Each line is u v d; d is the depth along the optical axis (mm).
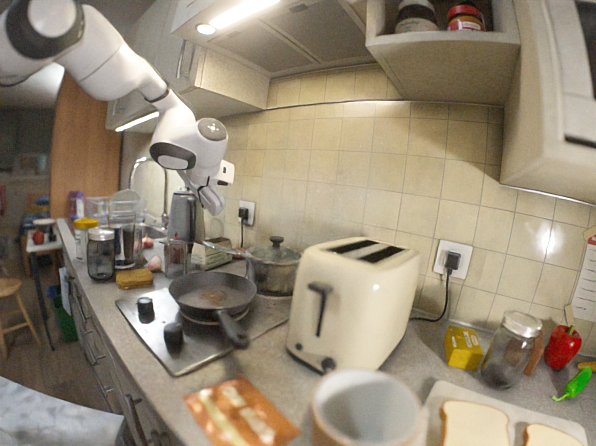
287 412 296
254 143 934
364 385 244
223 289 615
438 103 551
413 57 379
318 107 759
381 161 661
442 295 590
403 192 634
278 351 431
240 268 831
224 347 412
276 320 527
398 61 408
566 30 137
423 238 612
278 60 699
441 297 591
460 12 318
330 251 430
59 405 291
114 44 293
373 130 665
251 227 976
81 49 252
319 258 375
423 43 326
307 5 416
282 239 682
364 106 671
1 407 209
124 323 427
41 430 223
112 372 588
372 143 671
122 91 360
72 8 170
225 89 734
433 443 228
